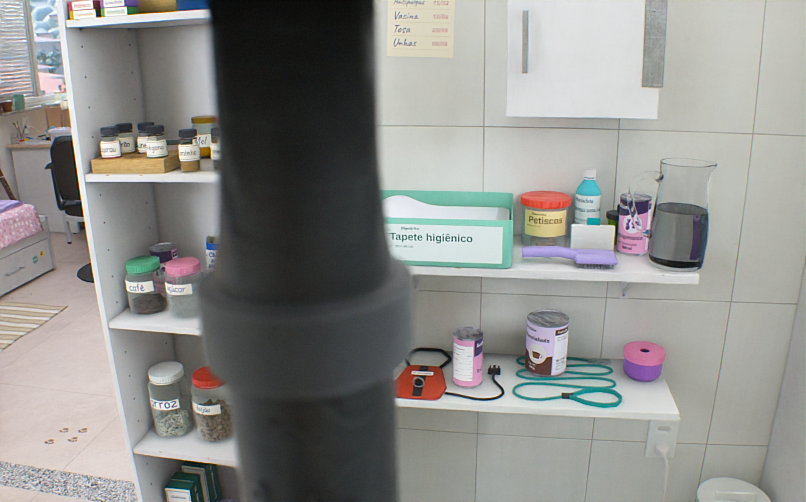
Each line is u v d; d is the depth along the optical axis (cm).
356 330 9.0
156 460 164.0
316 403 9.4
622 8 119.9
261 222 8.5
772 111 134.8
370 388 9.8
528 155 146.1
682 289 149.8
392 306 9.4
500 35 139.1
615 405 136.2
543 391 143.5
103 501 199.8
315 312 8.8
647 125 140.0
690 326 152.2
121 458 222.5
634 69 122.9
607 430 163.8
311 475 9.7
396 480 11.0
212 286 9.6
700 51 133.6
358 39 8.1
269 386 9.0
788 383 148.4
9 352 301.8
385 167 151.9
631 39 121.3
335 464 9.8
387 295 9.3
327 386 9.0
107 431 238.7
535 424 166.3
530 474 171.1
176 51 148.9
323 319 8.7
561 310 155.9
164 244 159.0
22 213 389.5
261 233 8.6
